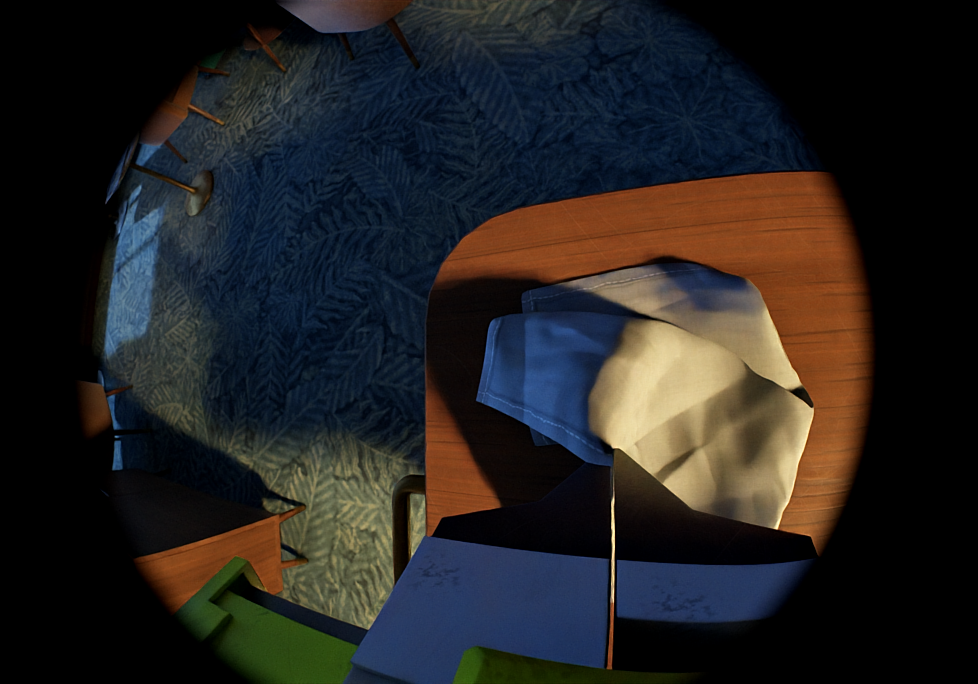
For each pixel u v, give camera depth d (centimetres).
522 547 6.8
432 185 128.2
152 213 222.4
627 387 12.0
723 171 91.6
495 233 19.0
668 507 7.4
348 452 132.6
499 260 18.8
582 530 7.0
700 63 94.8
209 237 184.0
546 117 113.4
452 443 18.9
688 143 95.7
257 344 158.2
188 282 188.7
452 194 124.6
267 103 176.7
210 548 96.5
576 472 9.9
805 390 12.8
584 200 17.3
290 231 156.1
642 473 9.4
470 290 19.3
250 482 153.5
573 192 108.0
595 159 106.1
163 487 141.5
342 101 152.1
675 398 14.2
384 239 134.5
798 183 13.5
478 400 18.4
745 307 12.8
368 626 123.5
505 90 120.2
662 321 13.9
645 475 9.2
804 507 12.6
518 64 119.1
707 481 13.9
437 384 19.6
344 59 155.6
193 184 194.9
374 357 131.6
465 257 19.6
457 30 131.2
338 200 146.0
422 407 122.0
